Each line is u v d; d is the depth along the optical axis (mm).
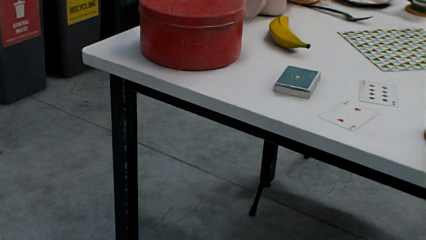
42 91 2531
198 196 1929
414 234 1820
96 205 1856
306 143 880
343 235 1796
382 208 1929
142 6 1028
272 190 1983
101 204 1862
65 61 2611
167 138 2244
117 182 1246
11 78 2366
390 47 1191
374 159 825
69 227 1755
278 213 1874
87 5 2590
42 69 2493
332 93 988
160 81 1001
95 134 2239
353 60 1123
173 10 1000
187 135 2273
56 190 1913
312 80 991
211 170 2068
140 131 2279
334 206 1924
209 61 1032
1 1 2190
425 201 1978
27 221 1768
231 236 1762
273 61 1096
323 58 1123
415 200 1980
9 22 2256
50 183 1945
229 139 2265
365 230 1823
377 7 1433
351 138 857
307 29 1263
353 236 1795
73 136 2217
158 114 2409
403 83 1041
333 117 911
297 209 1896
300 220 1849
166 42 1016
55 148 2136
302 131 876
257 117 913
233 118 1004
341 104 952
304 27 1273
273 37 1168
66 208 1834
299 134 881
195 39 1004
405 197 1992
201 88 976
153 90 1087
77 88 2576
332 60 1117
